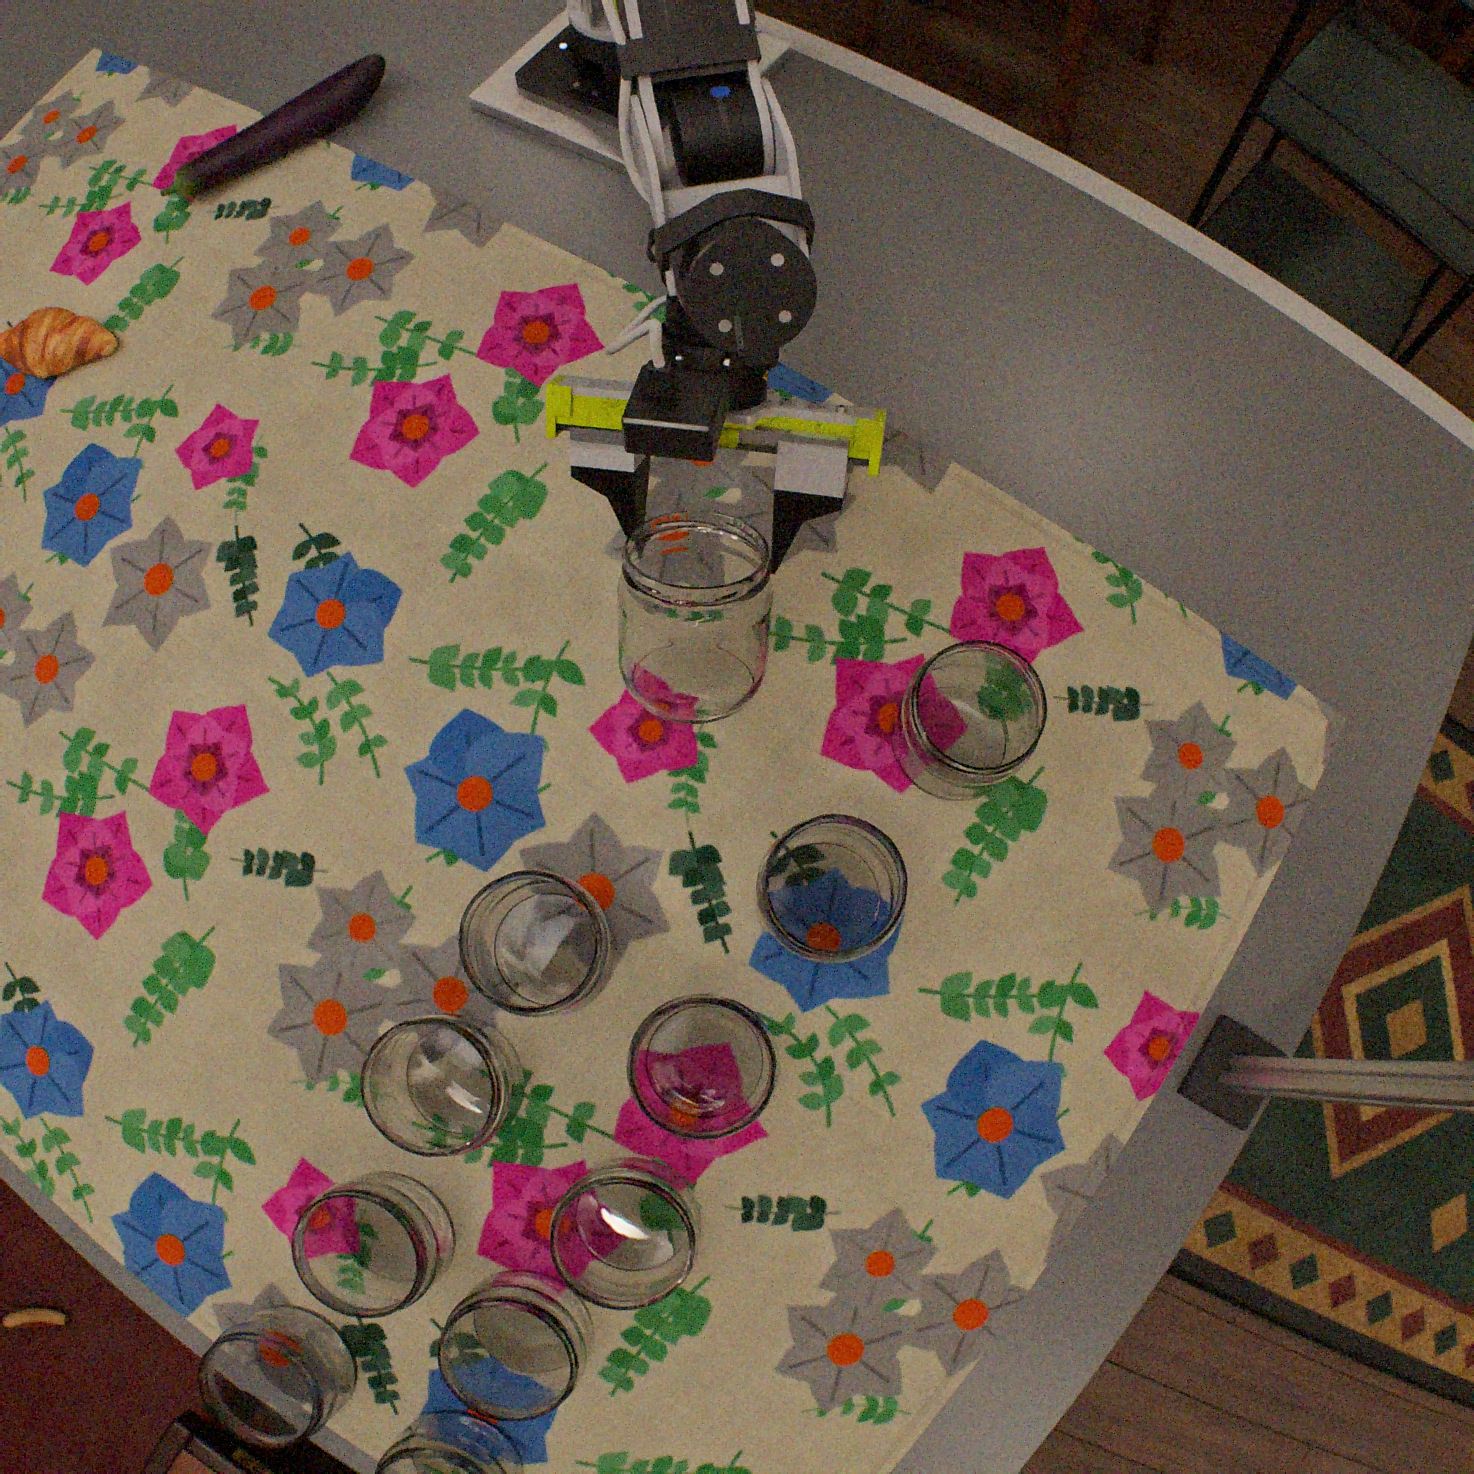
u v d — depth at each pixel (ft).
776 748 2.557
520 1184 2.313
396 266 2.893
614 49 2.766
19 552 2.695
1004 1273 2.252
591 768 2.547
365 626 2.633
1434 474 2.747
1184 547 2.683
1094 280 2.882
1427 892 5.037
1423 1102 1.542
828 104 3.039
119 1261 2.235
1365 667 2.604
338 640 2.625
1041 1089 2.360
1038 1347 2.205
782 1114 2.354
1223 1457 4.324
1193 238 2.941
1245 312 2.867
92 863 2.486
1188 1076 2.335
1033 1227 2.279
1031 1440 2.141
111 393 2.812
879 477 2.723
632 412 1.766
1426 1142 4.703
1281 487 2.728
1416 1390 4.344
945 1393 2.178
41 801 2.524
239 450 2.757
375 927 2.456
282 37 3.166
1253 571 2.668
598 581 2.658
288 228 2.939
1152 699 2.583
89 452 2.766
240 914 2.460
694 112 1.759
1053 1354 2.199
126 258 2.934
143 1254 2.243
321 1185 2.304
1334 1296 4.516
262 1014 2.402
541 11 3.159
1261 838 2.496
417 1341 2.212
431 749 2.558
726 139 1.779
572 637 2.624
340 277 2.888
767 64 3.012
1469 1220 4.574
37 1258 3.256
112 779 2.539
